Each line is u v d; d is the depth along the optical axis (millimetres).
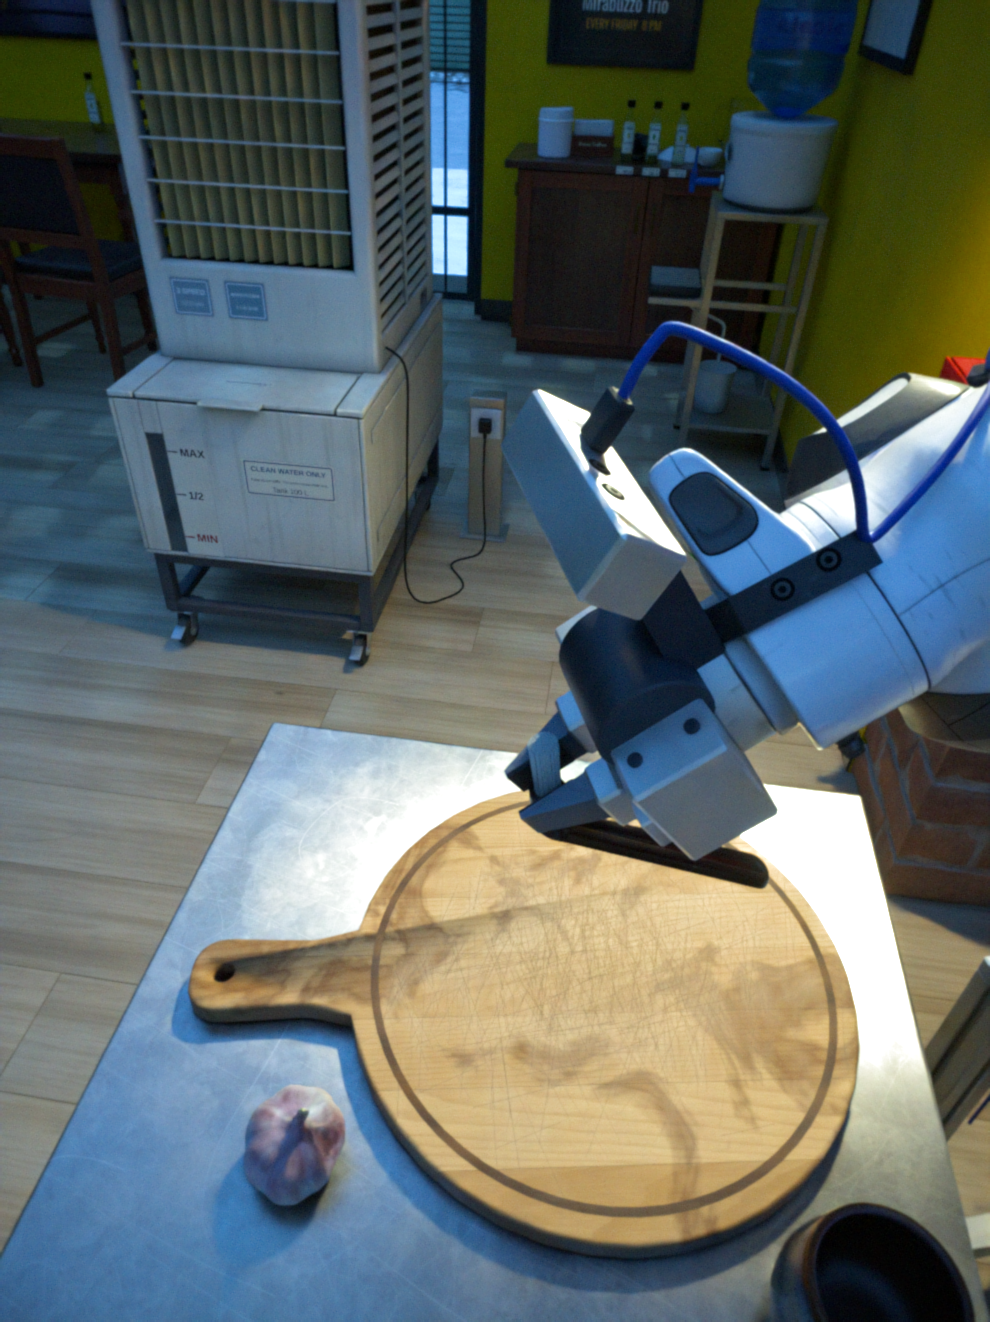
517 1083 523
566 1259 468
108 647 2197
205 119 1695
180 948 608
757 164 2545
